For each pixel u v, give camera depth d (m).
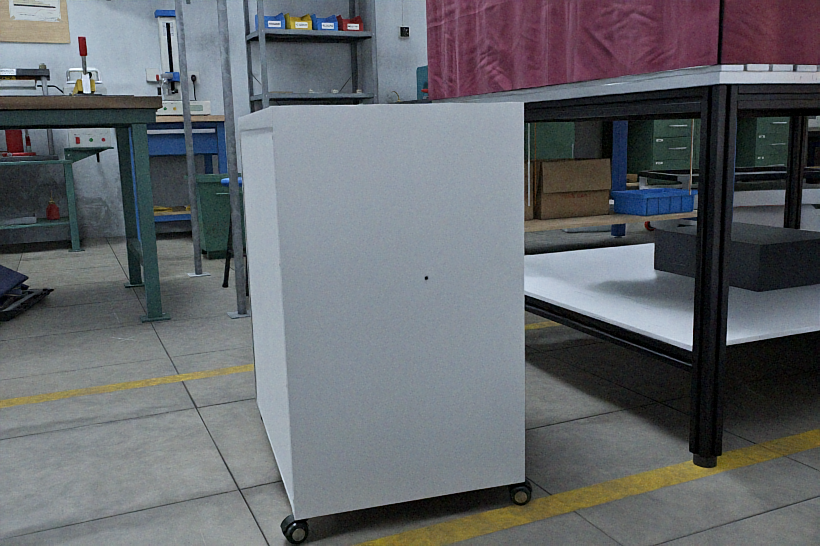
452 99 2.319
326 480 1.241
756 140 6.814
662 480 1.440
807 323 1.621
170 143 4.906
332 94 5.473
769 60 1.376
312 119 1.146
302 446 1.220
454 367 1.276
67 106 2.591
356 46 5.907
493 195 1.248
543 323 2.638
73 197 4.689
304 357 1.199
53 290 3.299
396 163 1.193
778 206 4.429
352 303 1.208
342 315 1.206
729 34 1.332
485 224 1.252
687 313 1.736
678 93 1.453
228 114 2.754
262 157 1.314
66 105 2.590
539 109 1.914
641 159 6.496
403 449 1.272
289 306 1.179
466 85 2.196
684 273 2.171
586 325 1.811
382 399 1.247
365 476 1.260
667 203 3.874
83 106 2.611
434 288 1.244
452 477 1.306
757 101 1.397
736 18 1.330
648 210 3.827
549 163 3.749
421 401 1.268
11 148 4.711
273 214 1.227
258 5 5.175
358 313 1.213
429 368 1.263
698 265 1.445
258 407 1.768
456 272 1.250
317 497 1.241
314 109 1.144
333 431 1.231
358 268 1.202
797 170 3.031
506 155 1.244
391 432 1.261
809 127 7.083
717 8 1.326
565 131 5.990
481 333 1.280
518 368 1.311
